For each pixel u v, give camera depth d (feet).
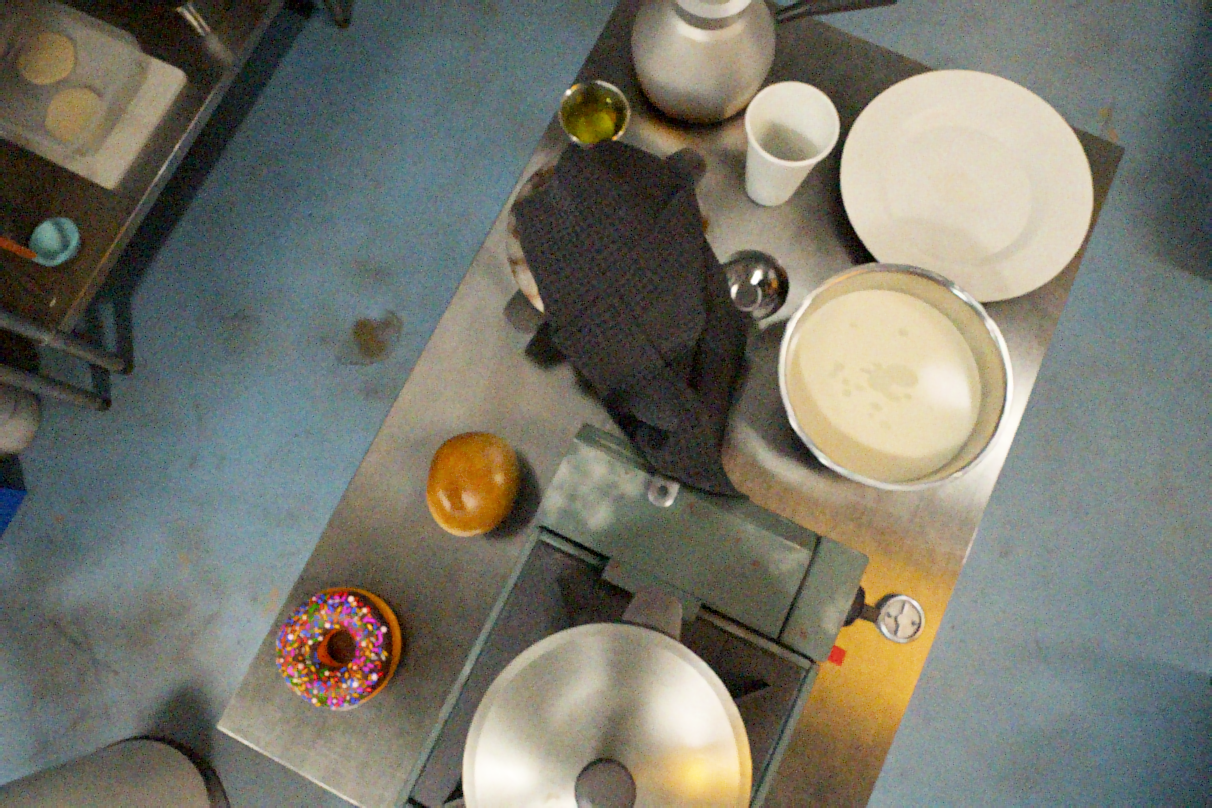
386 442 2.406
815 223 2.543
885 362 2.265
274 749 2.229
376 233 5.710
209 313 5.594
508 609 2.037
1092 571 5.201
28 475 5.366
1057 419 5.409
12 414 5.030
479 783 1.611
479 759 1.621
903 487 2.076
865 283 2.262
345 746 2.230
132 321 5.586
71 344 4.870
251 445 5.401
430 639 2.289
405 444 2.405
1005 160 2.573
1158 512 5.277
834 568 2.028
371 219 5.732
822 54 2.667
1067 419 5.408
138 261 5.677
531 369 2.450
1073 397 5.439
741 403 2.425
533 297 2.263
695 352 2.314
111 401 5.468
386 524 2.356
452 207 5.747
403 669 2.272
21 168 4.933
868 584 2.314
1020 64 5.962
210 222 5.735
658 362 2.305
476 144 5.848
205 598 5.195
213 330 5.569
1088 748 4.979
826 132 2.274
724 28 2.279
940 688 5.058
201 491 5.338
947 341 2.277
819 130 2.313
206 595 5.199
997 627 5.133
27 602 5.194
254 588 5.207
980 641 5.116
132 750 4.719
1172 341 5.516
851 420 2.232
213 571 5.230
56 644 5.139
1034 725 5.009
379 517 2.360
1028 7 6.061
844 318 2.292
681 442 1.984
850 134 2.531
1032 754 4.974
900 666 2.267
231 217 5.742
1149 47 5.986
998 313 2.479
